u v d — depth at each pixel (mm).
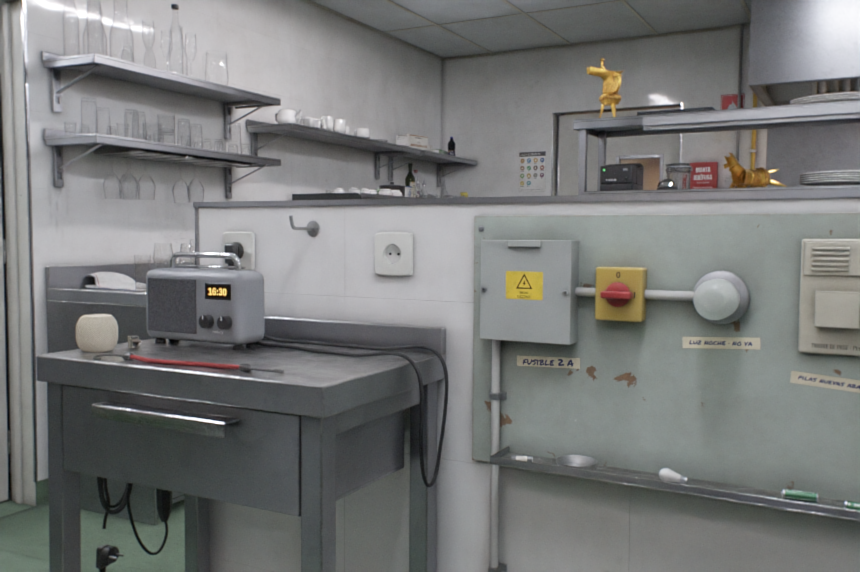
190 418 1320
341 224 1681
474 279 1532
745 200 1313
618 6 4971
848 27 4233
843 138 5155
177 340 1729
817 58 4306
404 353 1565
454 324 1570
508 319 1455
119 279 3577
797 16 4340
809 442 1277
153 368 1383
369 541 1688
